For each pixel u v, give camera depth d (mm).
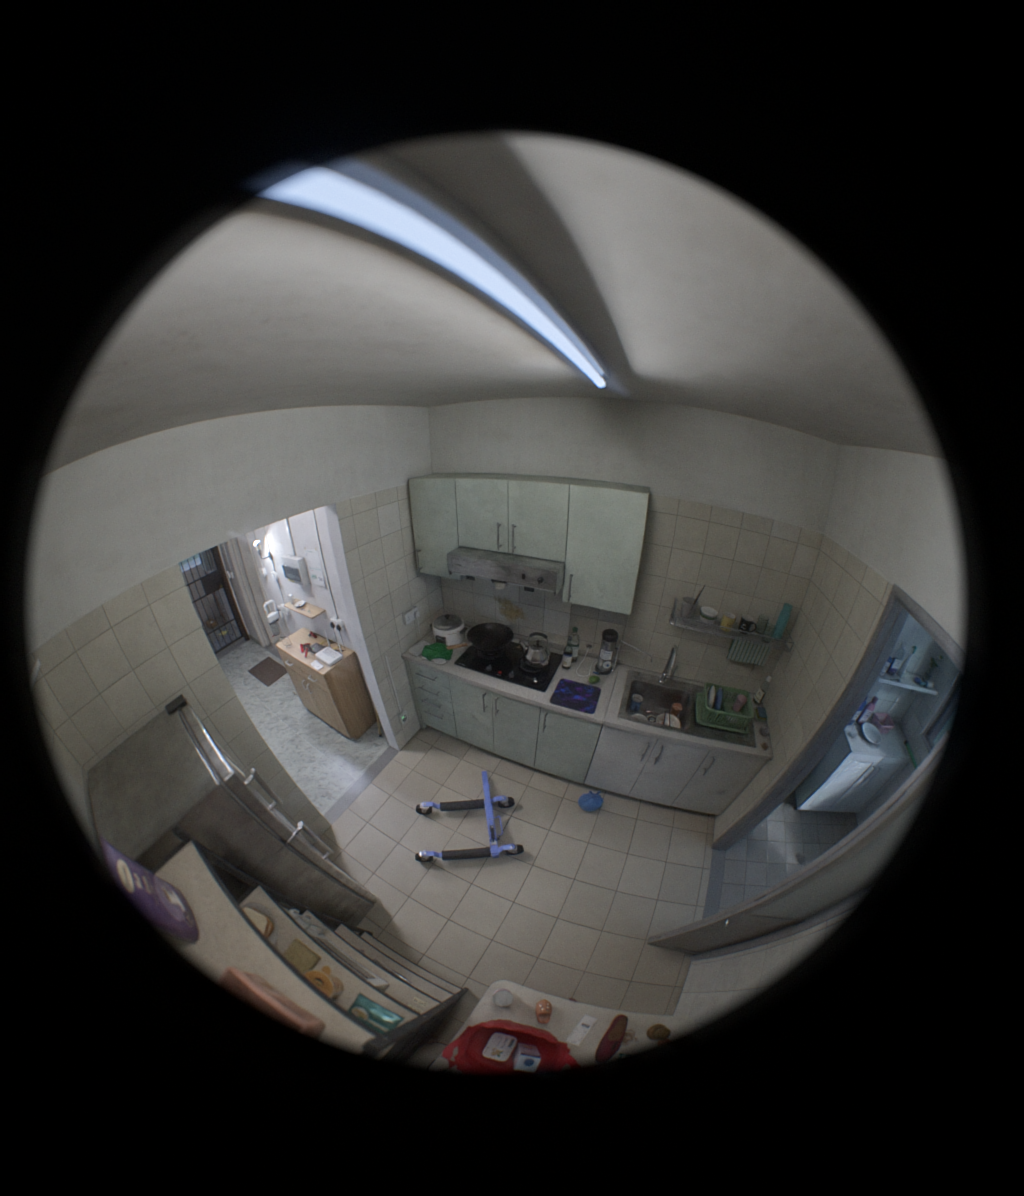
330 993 309
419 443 2077
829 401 486
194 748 692
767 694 1688
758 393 725
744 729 1561
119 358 161
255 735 1326
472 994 891
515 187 128
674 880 1433
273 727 2675
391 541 2076
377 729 2794
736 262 165
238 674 3342
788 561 1408
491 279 261
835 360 266
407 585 2325
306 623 2760
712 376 711
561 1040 390
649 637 2068
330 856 1649
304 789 2122
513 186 127
